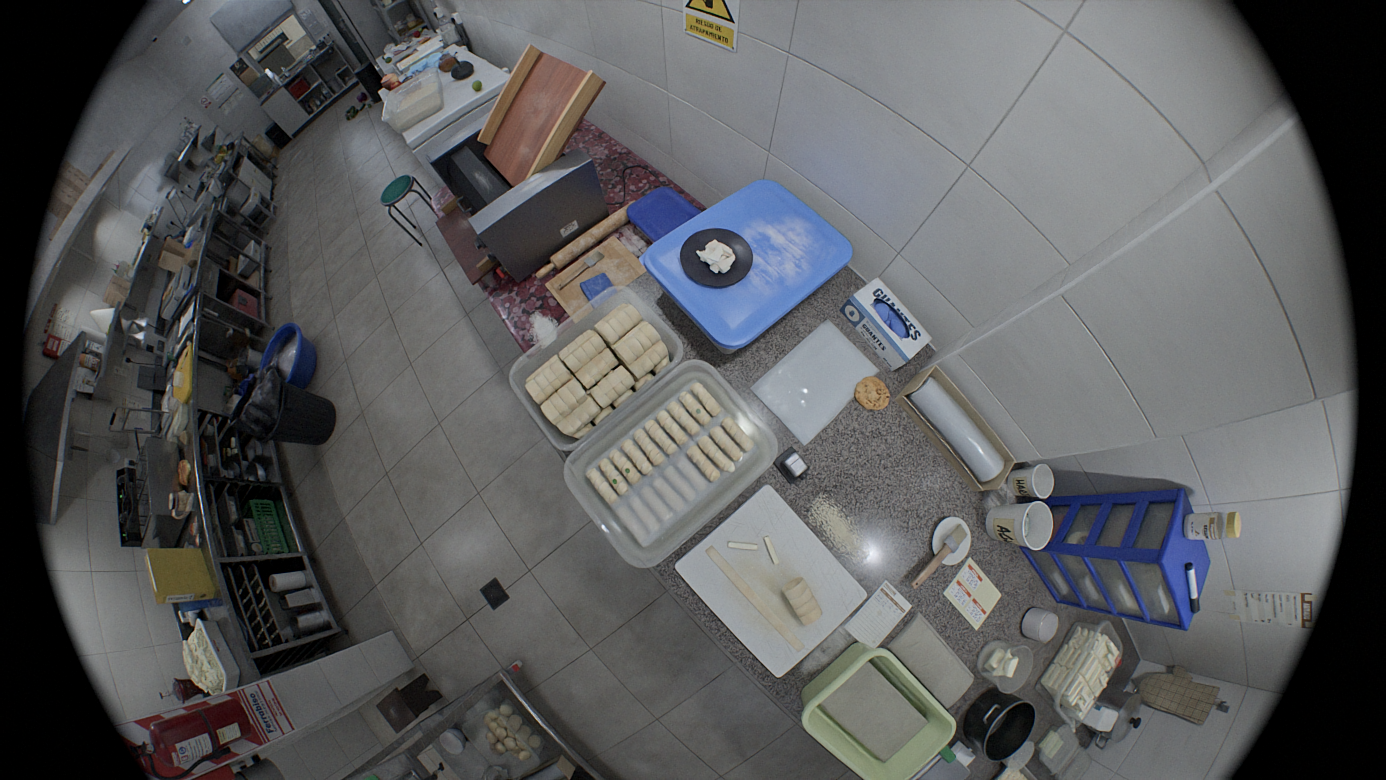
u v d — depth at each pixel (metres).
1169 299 0.228
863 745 0.558
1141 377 0.313
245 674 0.623
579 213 1.110
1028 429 0.589
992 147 0.400
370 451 1.763
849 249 0.762
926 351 0.823
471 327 1.969
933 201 0.567
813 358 0.820
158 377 0.997
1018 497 0.707
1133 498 0.431
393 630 1.463
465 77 1.435
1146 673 0.438
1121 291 0.292
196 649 0.495
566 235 1.151
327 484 1.703
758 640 0.640
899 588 0.669
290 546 1.420
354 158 2.684
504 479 1.714
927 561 0.681
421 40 1.858
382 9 1.619
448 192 1.353
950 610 0.643
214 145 1.999
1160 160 0.185
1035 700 0.534
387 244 2.222
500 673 1.289
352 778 0.546
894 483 0.736
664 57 0.809
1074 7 0.153
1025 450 0.624
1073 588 0.534
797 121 0.684
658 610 1.527
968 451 0.691
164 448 0.795
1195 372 0.222
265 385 1.283
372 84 2.802
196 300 1.229
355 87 3.433
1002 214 0.463
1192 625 0.305
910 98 0.452
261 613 0.989
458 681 1.397
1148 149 0.192
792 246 0.765
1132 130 0.198
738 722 1.348
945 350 0.745
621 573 1.580
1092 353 0.381
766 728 1.332
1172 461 0.341
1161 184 0.201
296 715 0.634
